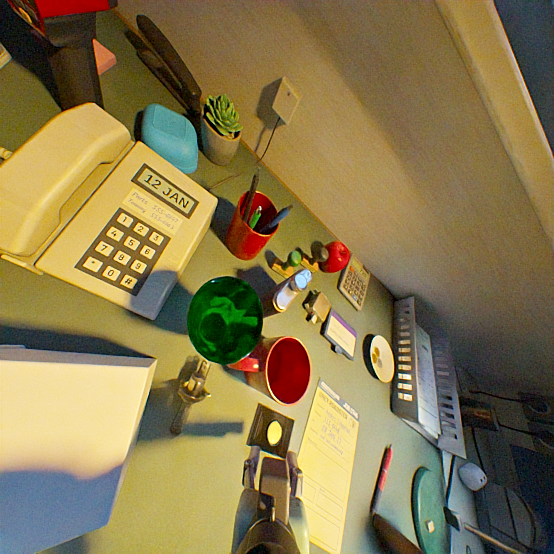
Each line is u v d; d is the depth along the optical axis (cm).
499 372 72.2
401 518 37.8
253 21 29.9
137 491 19.7
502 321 53.5
